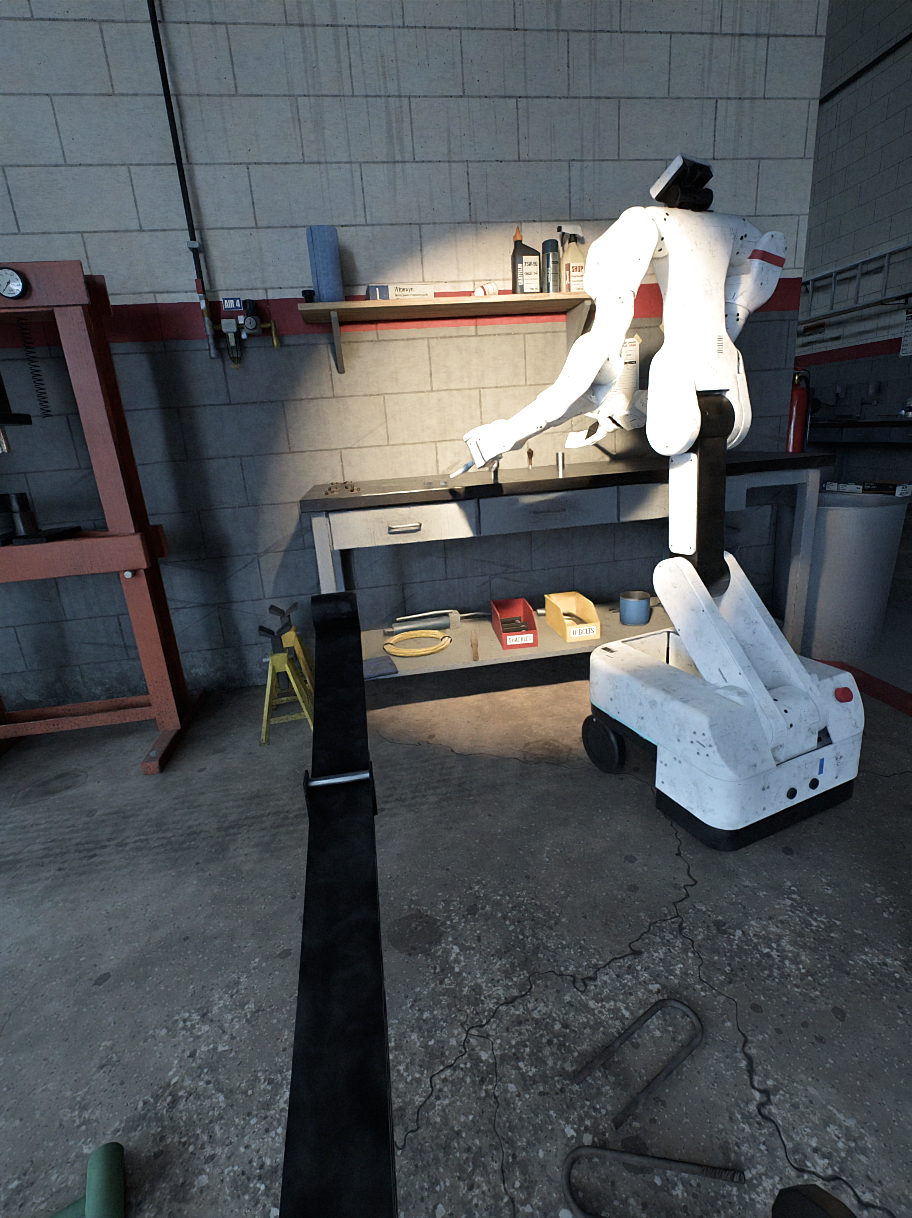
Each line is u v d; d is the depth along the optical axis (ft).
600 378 4.458
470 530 6.364
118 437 6.499
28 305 5.600
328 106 6.734
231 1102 3.155
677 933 3.984
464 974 3.798
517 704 7.424
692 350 4.601
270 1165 2.867
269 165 6.802
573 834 5.013
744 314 5.023
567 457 8.356
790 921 4.013
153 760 6.398
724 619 4.808
